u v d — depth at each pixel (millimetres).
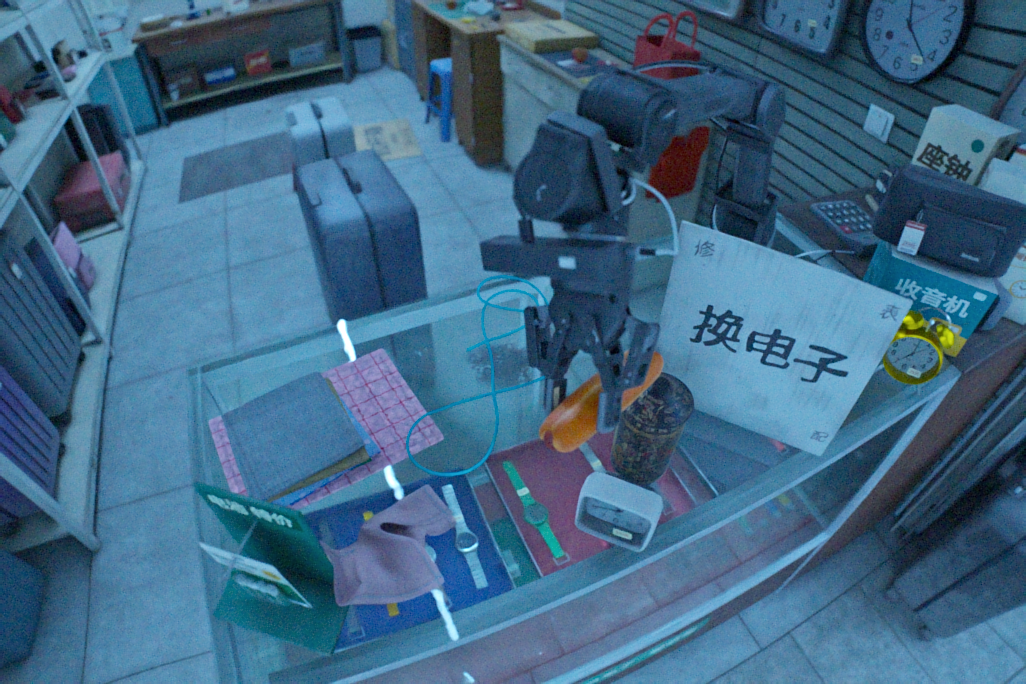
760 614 1467
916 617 1411
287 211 2966
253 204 3032
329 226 1510
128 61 3500
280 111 4029
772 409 713
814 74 1528
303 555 552
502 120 3153
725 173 2078
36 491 1310
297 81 4526
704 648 1407
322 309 2394
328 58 4421
